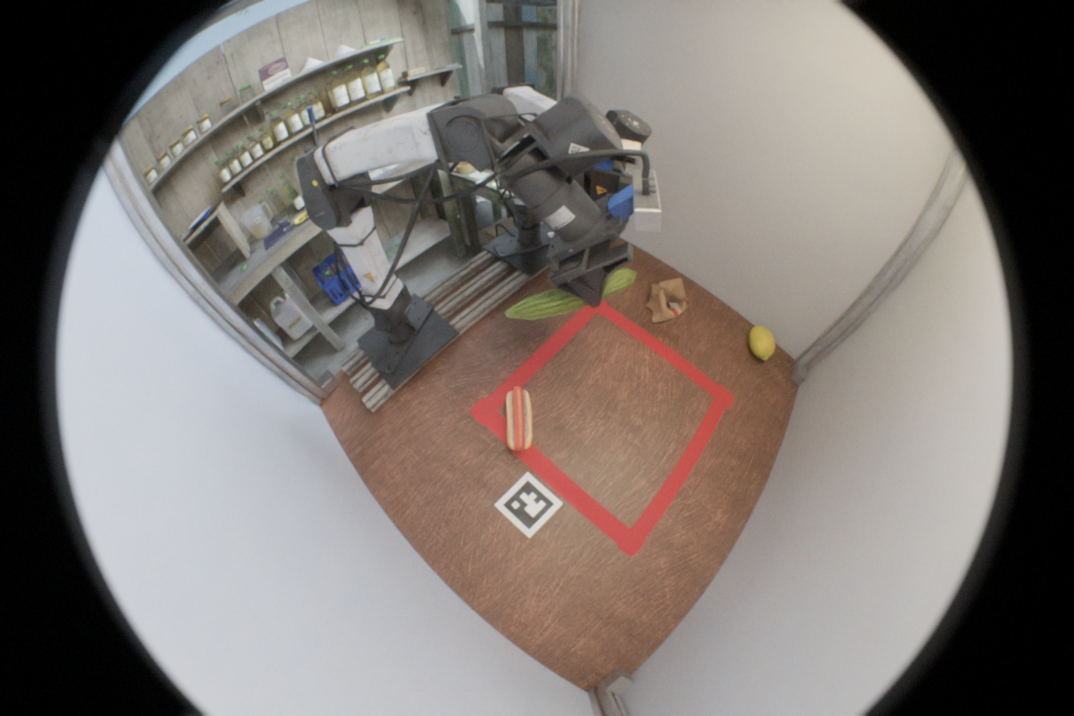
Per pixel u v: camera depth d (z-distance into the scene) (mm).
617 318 706
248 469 210
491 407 603
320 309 1636
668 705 191
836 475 278
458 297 711
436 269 2066
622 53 389
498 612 407
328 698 71
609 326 695
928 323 147
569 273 305
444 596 382
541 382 628
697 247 687
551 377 633
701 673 213
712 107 377
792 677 92
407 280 2026
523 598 421
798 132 277
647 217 227
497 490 522
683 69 343
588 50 425
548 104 394
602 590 423
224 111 449
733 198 511
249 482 198
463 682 195
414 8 711
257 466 230
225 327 315
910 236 178
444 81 1307
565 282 344
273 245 976
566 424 582
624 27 322
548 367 645
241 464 202
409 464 545
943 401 94
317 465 389
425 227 1986
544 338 681
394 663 161
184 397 152
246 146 726
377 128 206
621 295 743
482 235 1987
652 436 563
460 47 1835
